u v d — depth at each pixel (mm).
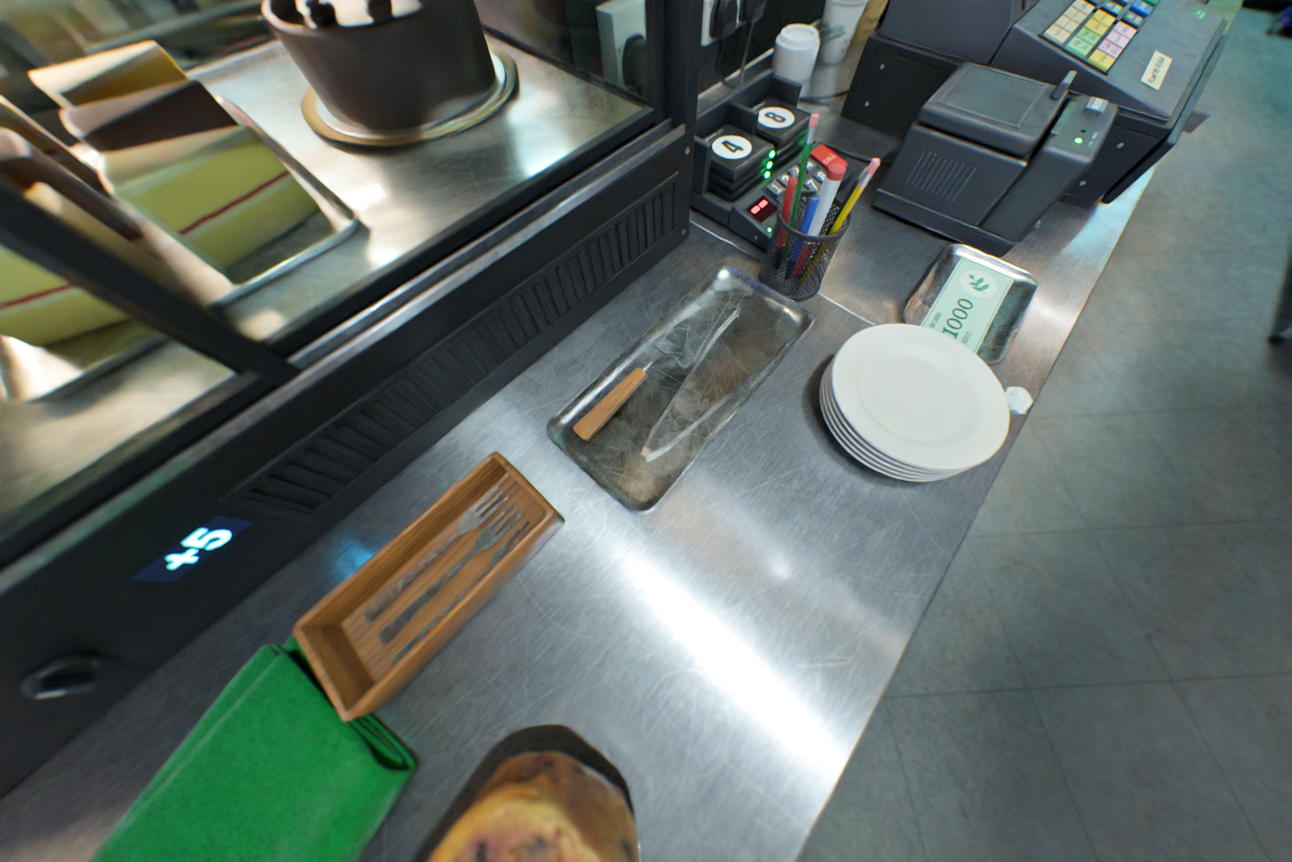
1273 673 1034
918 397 378
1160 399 1415
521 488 381
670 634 325
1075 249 523
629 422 412
